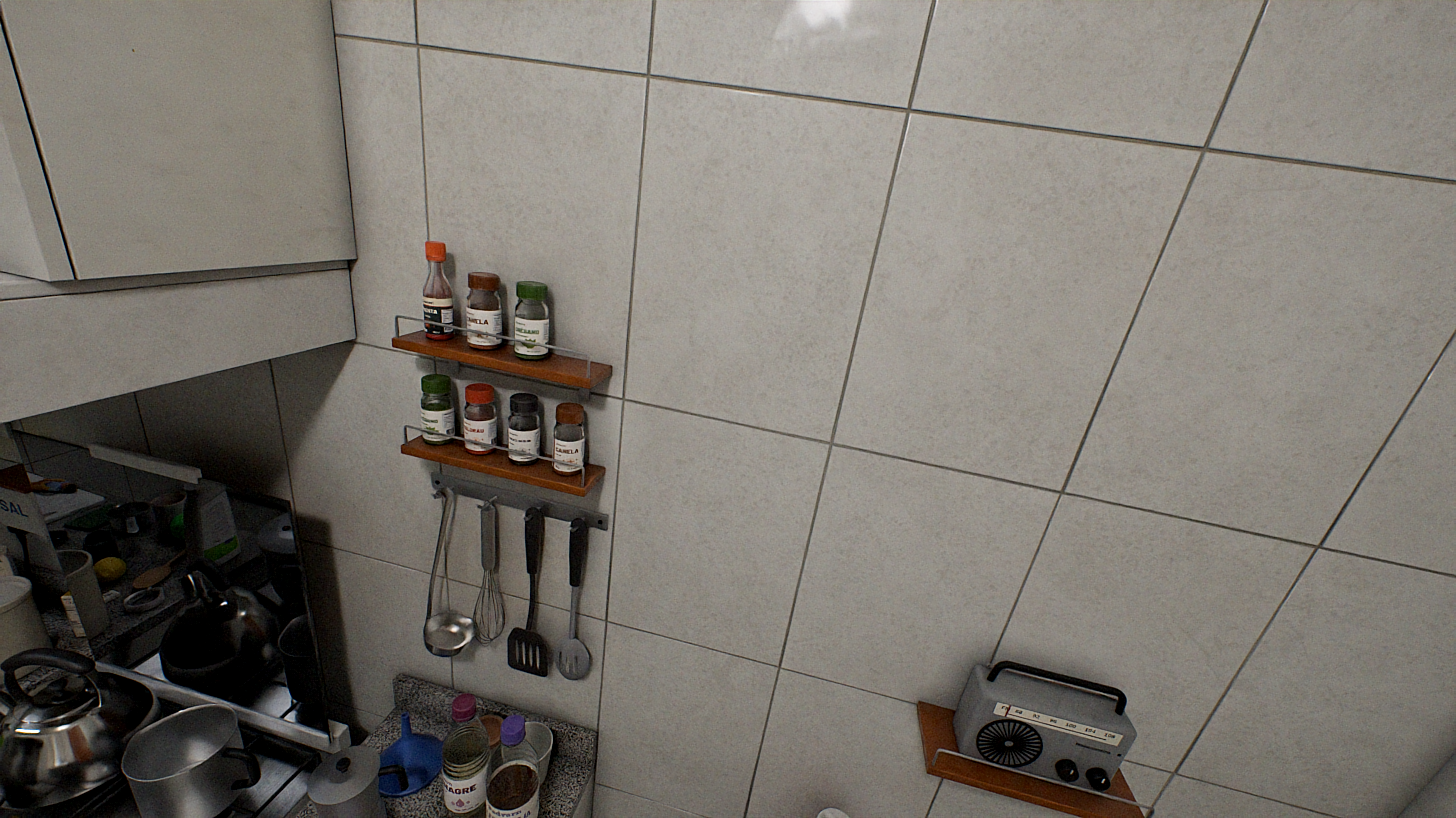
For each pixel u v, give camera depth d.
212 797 0.866
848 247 0.656
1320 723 0.742
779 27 0.595
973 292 0.646
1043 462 0.697
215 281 0.625
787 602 0.844
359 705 1.136
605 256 0.717
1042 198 0.601
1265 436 0.637
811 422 0.739
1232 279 0.592
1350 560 0.665
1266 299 0.592
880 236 0.647
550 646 0.974
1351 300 0.578
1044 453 0.693
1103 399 0.658
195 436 0.969
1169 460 0.666
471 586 0.962
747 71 0.615
